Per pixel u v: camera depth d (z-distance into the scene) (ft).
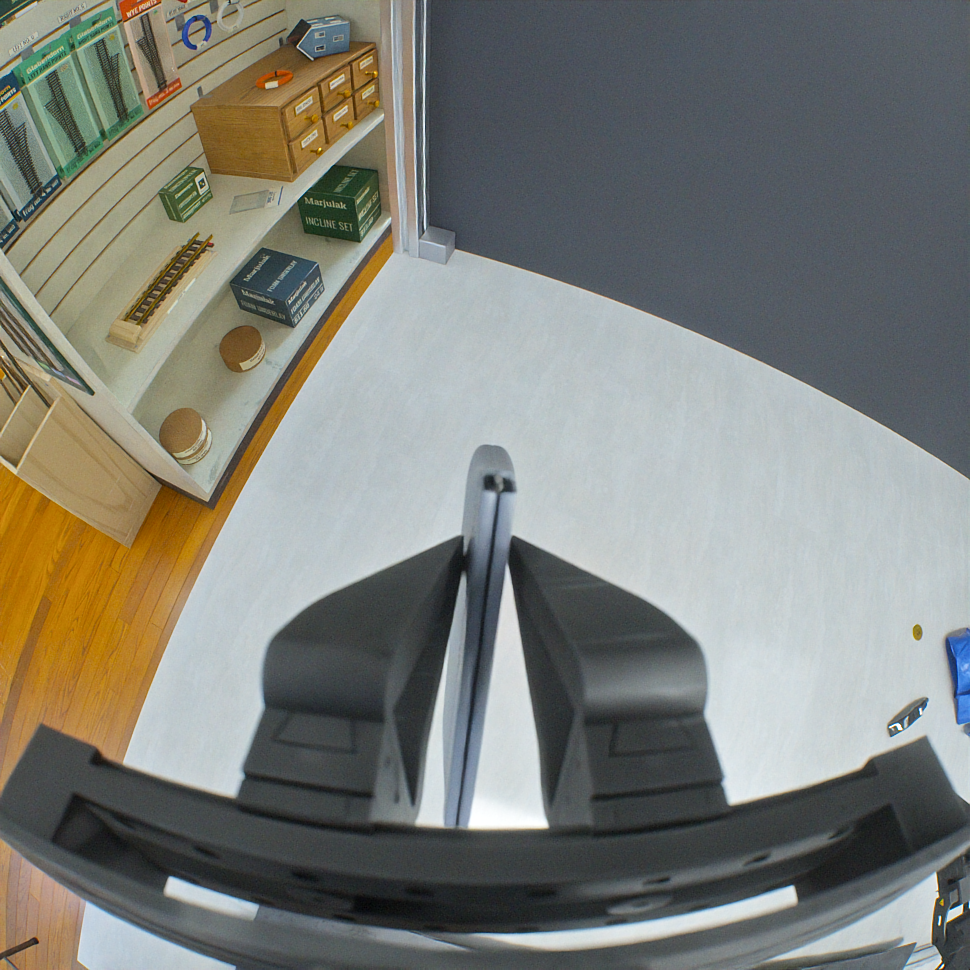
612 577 1.715
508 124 1.622
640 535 1.784
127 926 0.982
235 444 4.469
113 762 0.185
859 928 1.067
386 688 0.221
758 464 1.940
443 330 2.095
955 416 1.773
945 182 1.000
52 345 2.130
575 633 0.255
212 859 0.166
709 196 1.579
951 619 1.682
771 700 1.547
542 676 0.353
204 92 3.282
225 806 0.180
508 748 1.463
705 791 0.182
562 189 1.812
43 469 2.965
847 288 1.606
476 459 0.555
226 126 3.399
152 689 1.424
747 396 2.077
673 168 1.542
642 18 1.080
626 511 1.818
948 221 1.107
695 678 0.220
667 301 2.112
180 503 4.591
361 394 1.945
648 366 2.094
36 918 2.272
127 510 4.180
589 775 0.196
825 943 1.062
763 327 1.992
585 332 2.143
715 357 2.151
